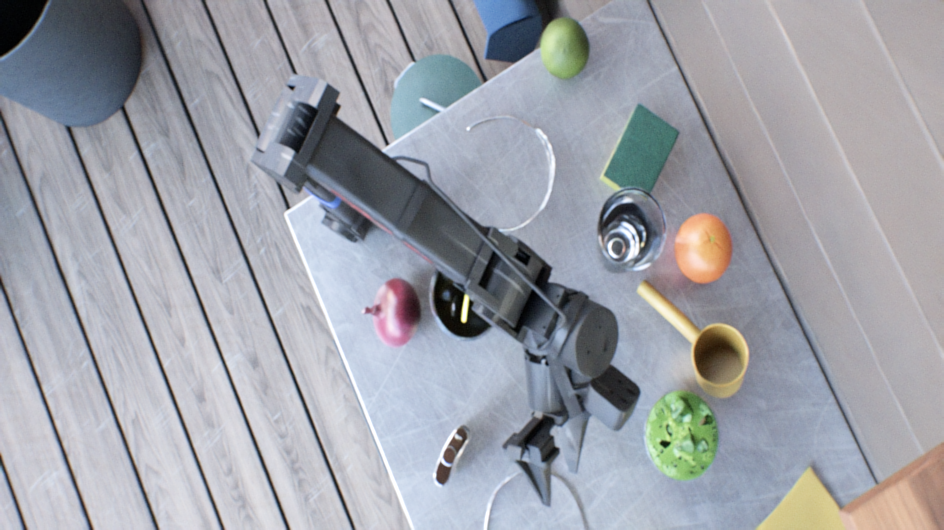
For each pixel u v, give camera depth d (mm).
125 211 2196
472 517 1207
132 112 2222
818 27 857
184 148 2207
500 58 1844
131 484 2126
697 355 1199
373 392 1229
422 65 1941
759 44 993
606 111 1258
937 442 979
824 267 1071
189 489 2120
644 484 1203
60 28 1827
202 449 2129
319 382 2135
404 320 1168
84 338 2170
